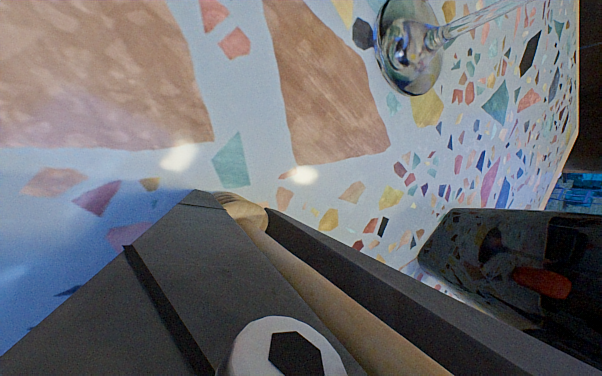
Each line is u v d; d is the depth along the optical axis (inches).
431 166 6.49
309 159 4.03
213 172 3.16
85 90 2.28
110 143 2.48
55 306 2.52
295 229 2.24
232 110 3.12
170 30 2.56
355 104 4.35
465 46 6.10
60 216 2.38
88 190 2.46
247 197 3.52
